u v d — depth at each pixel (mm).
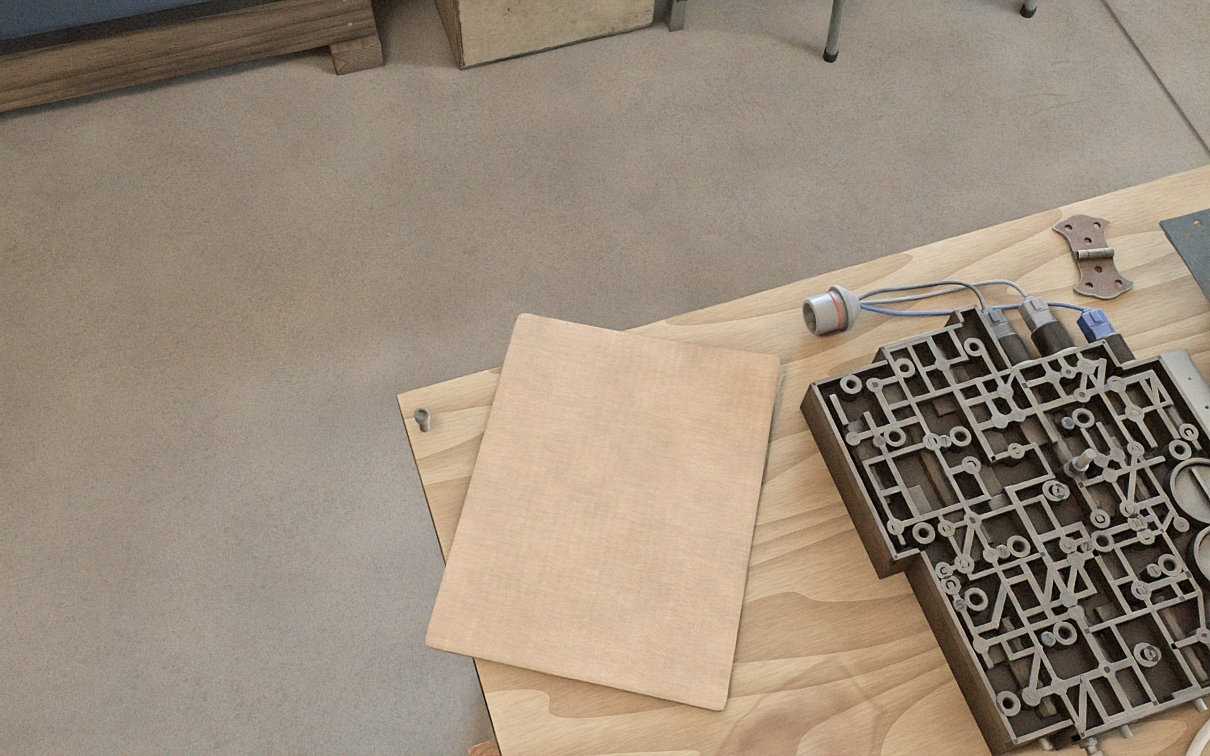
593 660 845
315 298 2010
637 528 892
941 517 867
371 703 1709
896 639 869
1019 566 855
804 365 969
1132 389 932
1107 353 938
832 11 2226
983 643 826
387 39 2276
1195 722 853
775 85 2273
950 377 921
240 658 1730
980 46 2341
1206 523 876
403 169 2140
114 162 2114
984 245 1032
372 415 1916
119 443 1873
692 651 852
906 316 995
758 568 888
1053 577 850
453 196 2119
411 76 2238
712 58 2296
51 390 1909
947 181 2188
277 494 1847
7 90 2040
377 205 2102
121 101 2176
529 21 2172
